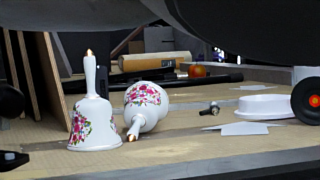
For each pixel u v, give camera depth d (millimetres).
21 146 839
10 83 1304
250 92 1444
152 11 163
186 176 592
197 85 1727
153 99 894
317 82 866
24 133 948
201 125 936
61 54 2436
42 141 859
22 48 1073
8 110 711
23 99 738
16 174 636
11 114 725
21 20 185
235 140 782
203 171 611
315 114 868
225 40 152
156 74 1876
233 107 1153
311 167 605
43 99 1286
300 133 806
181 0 138
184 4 139
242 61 2295
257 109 976
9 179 613
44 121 1090
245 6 133
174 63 2752
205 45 2669
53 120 1099
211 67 2177
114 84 1669
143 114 872
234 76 1764
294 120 952
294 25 137
